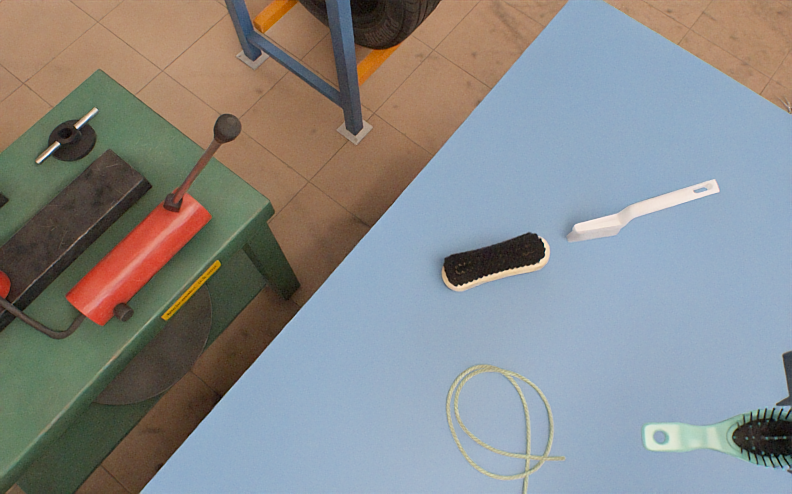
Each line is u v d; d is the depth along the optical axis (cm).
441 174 95.3
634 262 91.0
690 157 97.3
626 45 104.3
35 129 120.0
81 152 117.5
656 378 85.3
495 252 86.5
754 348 87.0
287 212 176.0
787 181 96.2
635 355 86.3
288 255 171.5
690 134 98.7
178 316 150.1
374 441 81.5
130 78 190.0
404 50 196.0
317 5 175.5
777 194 95.4
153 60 192.4
